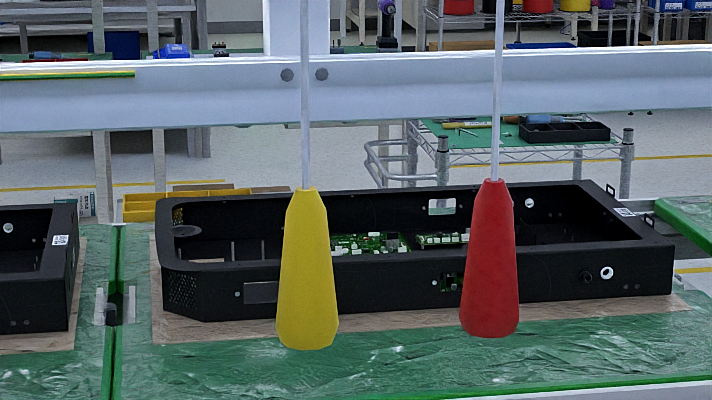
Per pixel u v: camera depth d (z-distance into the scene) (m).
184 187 4.868
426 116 0.805
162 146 4.383
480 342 2.129
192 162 6.302
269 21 0.796
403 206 2.678
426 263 2.235
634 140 6.761
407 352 2.089
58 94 0.764
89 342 2.125
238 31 10.128
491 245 0.497
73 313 2.242
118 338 2.142
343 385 1.966
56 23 7.451
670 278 2.325
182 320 2.212
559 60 0.809
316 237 0.485
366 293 2.233
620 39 7.787
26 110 0.762
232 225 2.626
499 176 6.067
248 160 6.342
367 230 2.680
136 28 9.212
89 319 2.223
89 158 6.372
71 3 6.072
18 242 2.561
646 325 2.203
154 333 2.155
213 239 2.628
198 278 2.179
